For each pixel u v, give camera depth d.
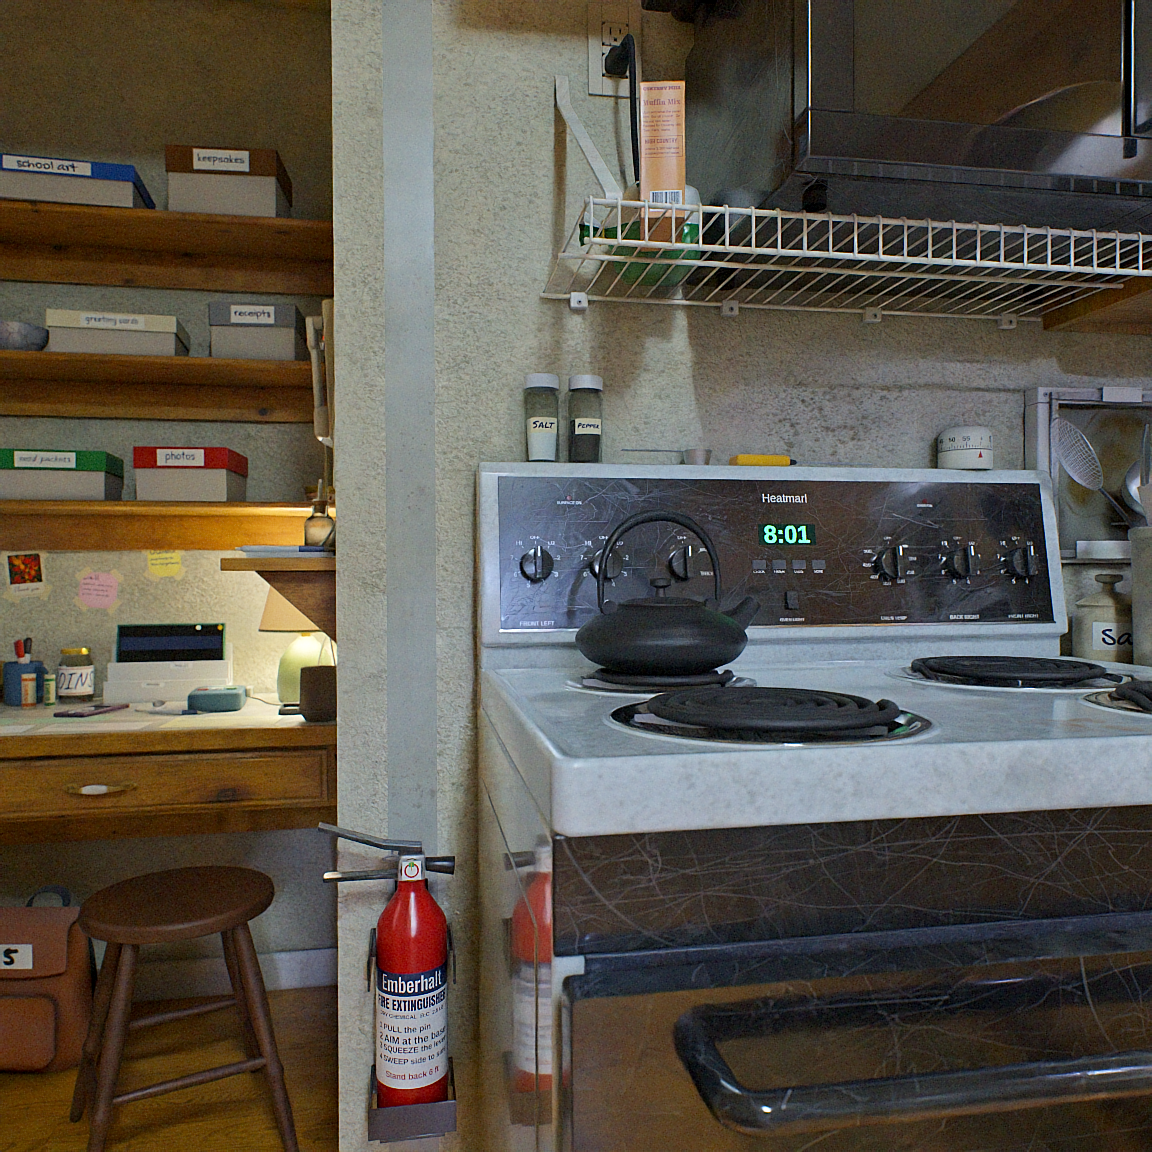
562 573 1.083
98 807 1.732
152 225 2.071
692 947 0.565
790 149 0.853
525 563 1.061
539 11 1.159
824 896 0.577
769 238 1.010
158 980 2.247
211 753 1.774
